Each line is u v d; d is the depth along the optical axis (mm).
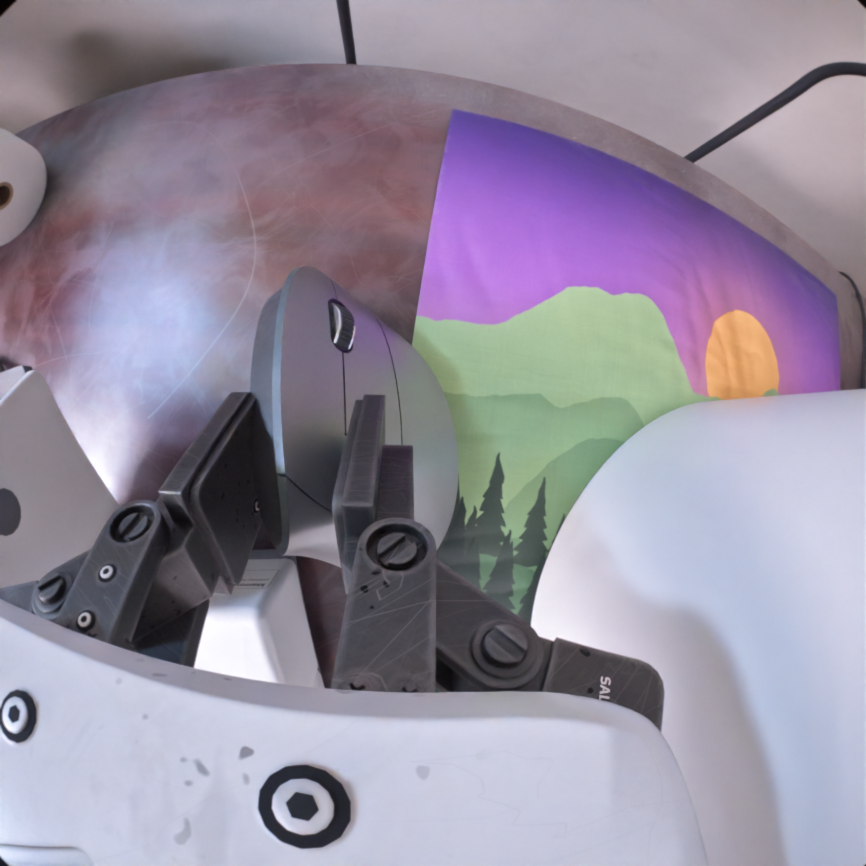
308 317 98
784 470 69
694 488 95
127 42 127
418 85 140
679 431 128
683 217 161
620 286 158
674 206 160
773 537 60
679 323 164
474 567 158
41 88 121
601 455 162
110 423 134
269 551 142
